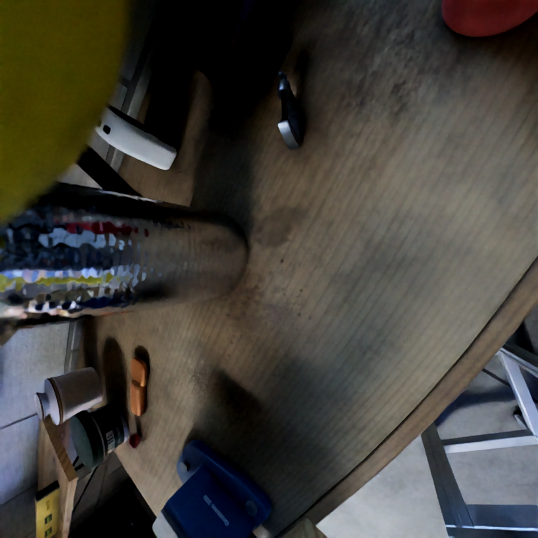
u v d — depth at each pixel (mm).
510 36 133
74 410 402
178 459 310
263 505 237
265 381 246
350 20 187
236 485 254
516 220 140
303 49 212
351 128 194
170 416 335
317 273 215
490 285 149
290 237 227
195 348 297
